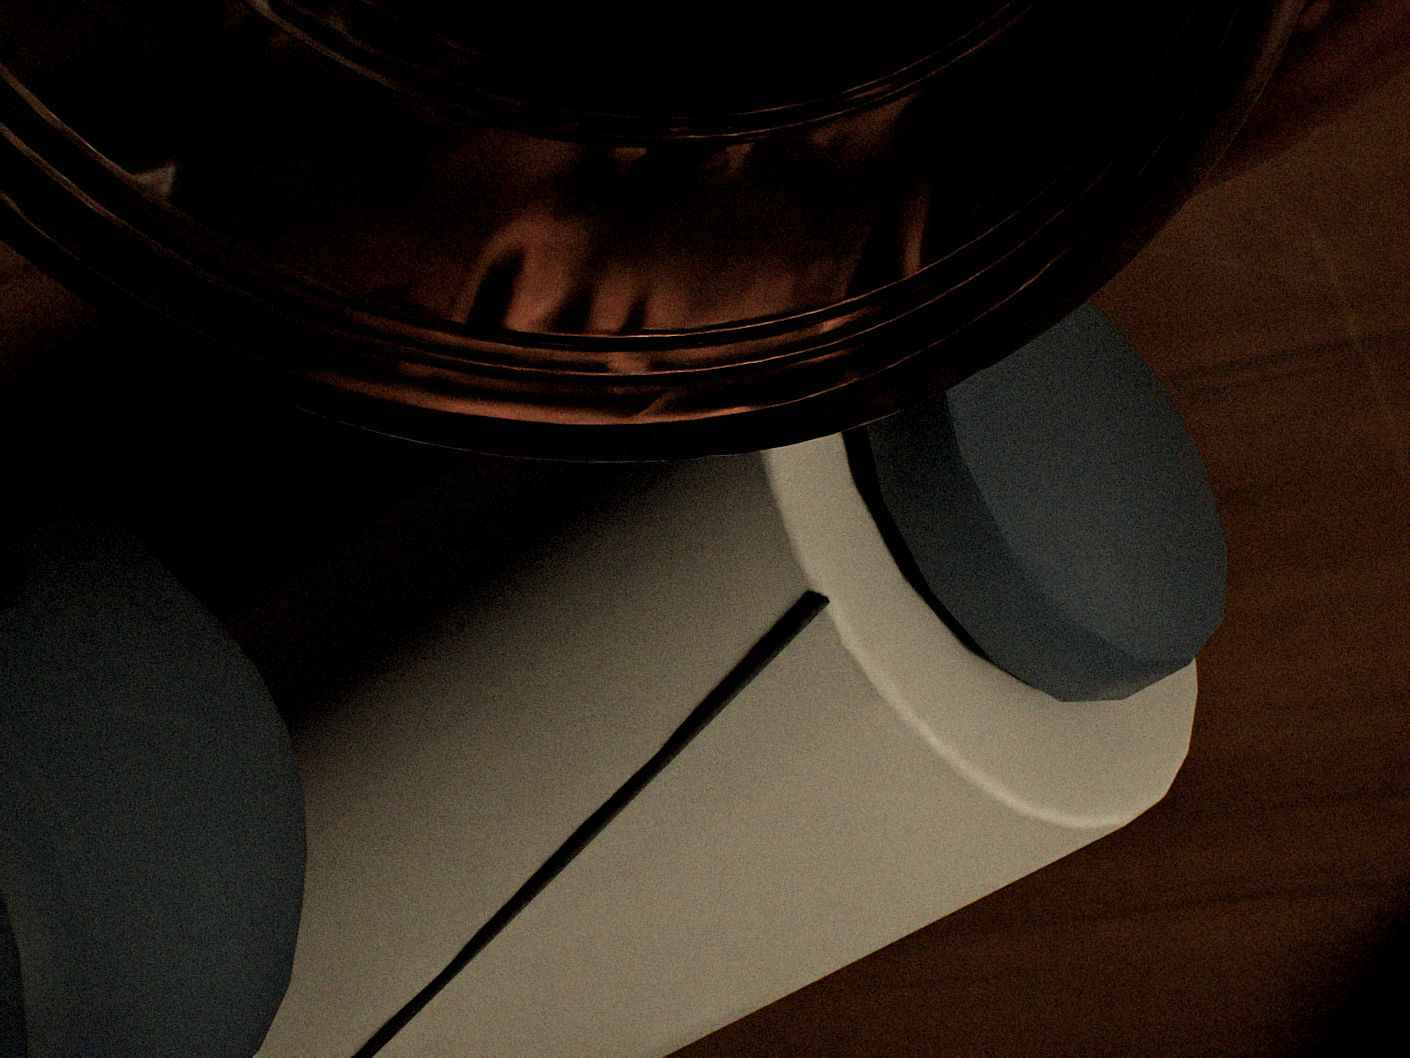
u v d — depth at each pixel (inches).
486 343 8.22
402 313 8.28
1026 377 11.01
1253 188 11.57
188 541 13.63
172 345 8.19
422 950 11.60
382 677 11.52
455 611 11.35
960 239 7.80
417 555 11.62
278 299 8.26
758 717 10.71
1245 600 12.44
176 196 8.32
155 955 2.85
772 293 8.07
